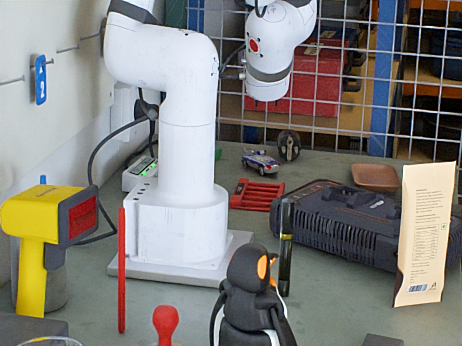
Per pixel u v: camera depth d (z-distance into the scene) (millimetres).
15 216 1100
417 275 1311
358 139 3458
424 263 1309
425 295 1341
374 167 1854
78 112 1559
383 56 2069
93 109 1630
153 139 1999
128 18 1395
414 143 3966
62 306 1295
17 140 1330
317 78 2180
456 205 1665
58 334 1050
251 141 2960
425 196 1283
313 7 1604
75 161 1603
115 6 1397
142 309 1297
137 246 1405
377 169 1852
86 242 1471
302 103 2202
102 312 1284
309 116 2211
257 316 939
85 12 1552
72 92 1524
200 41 1348
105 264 1424
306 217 1486
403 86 3645
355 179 1768
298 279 1405
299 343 1230
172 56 1345
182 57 1341
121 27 1388
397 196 1694
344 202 1531
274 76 1629
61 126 1490
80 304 1303
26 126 1356
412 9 4013
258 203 1652
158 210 1377
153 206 1377
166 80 1357
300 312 1309
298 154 1896
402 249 1301
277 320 935
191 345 1213
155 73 1361
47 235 1087
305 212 1493
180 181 1384
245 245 945
